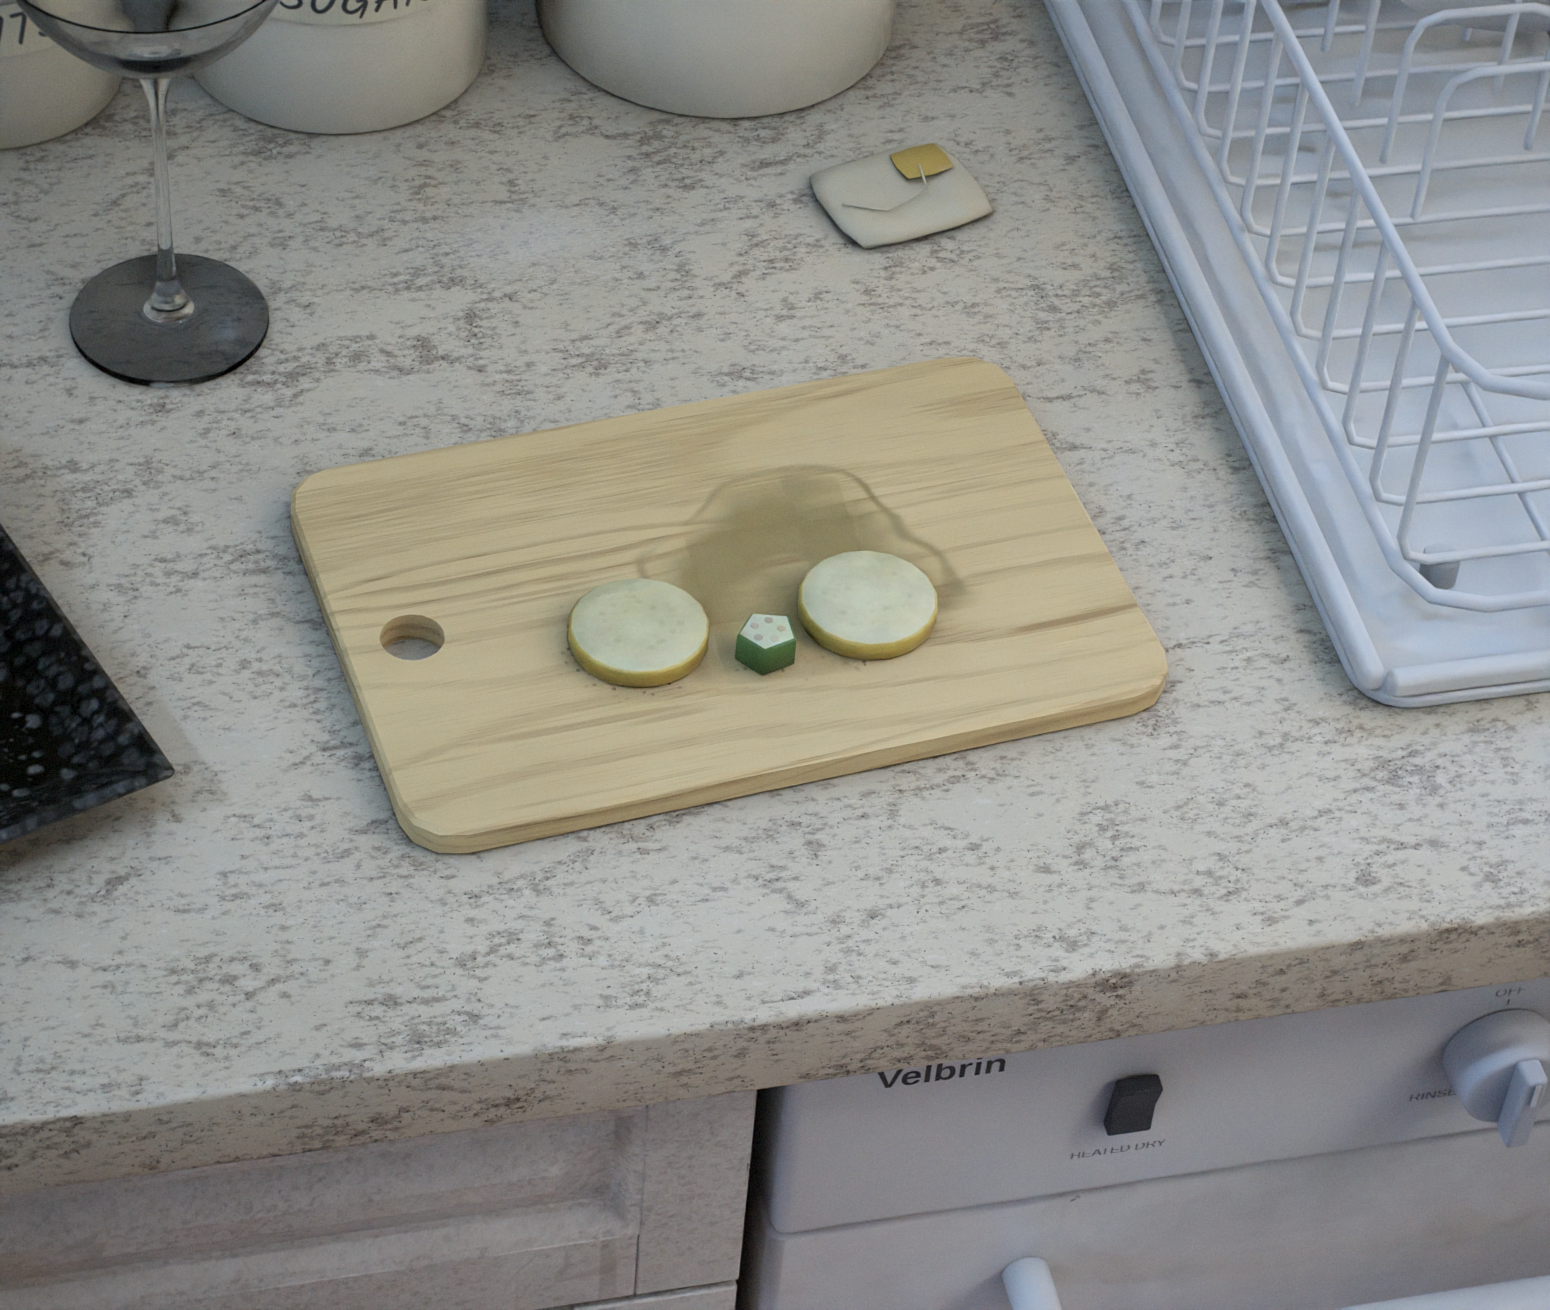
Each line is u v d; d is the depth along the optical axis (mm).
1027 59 1613
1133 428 1461
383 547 1374
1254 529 1428
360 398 1444
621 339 1476
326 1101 1235
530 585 1366
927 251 1524
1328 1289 1506
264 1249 1348
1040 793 1331
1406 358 1356
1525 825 1336
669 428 1426
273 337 1464
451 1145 1329
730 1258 1400
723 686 1339
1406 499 1367
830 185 1537
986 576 1384
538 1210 1367
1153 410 1469
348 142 1546
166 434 1424
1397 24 1608
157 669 1343
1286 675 1378
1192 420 1466
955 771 1335
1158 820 1326
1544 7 1507
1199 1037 1361
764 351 1477
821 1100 1338
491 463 1407
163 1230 1316
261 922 1269
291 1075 1227
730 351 1476
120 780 1277
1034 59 1613
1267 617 1397
